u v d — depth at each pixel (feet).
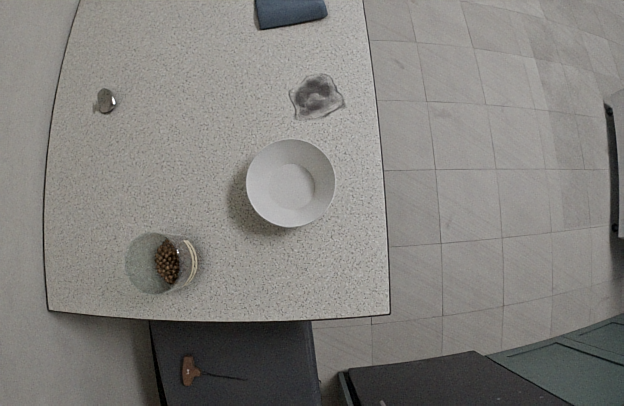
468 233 4.674
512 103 4.897
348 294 2.173
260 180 2.142
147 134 2.246
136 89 2.278
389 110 4.820
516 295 4.599
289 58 2.319
